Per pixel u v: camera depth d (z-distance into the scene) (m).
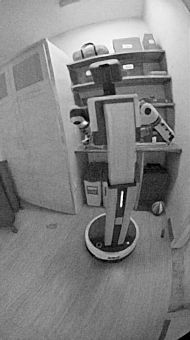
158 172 1.193
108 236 0.755
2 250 1.075
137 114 0.572
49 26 1.171
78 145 1.568
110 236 0.746
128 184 0.584
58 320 0.320
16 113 1.400
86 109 0.693
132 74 1.252
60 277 0.754
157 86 1.150
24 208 1.849
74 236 1.226
